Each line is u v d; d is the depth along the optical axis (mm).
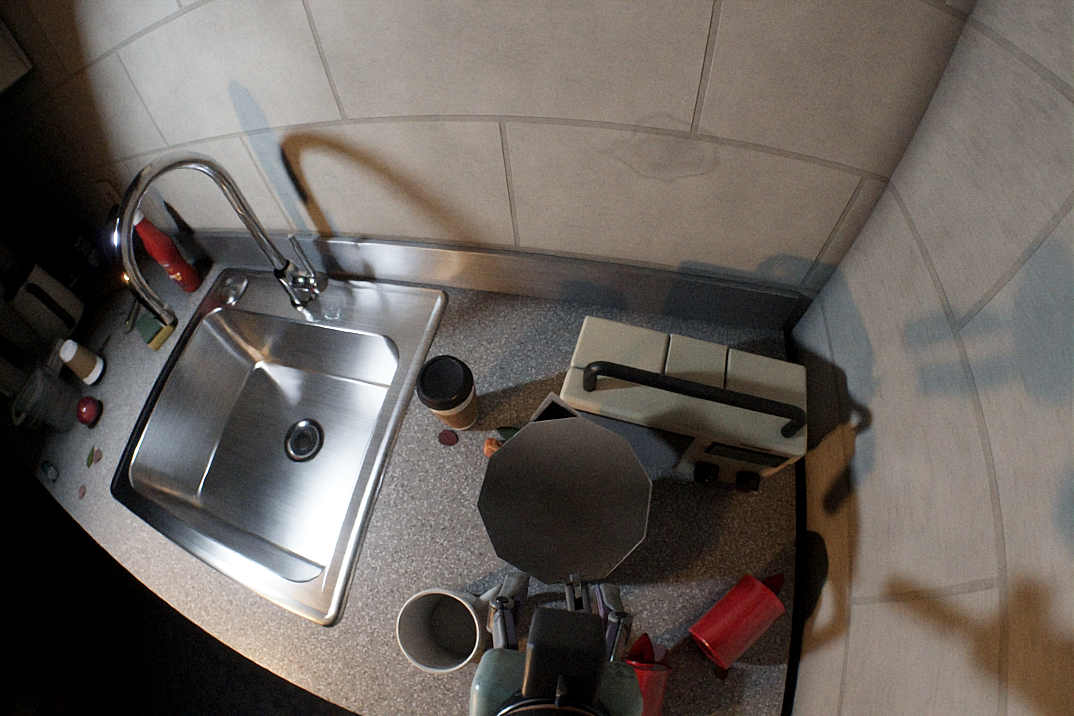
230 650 995
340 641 385
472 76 377
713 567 431
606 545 274
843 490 393
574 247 562
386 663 375
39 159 507
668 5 288
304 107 424
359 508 475
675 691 356
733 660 330
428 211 551
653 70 342
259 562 436
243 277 692
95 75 350
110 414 537
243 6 304
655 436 407
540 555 271
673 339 435
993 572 163
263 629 381
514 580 203
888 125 315
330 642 383
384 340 625
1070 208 136
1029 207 173
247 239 649
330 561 436
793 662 374
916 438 290
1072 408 132
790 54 294
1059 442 138
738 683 353
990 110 198
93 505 438
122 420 531
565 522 284
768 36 287
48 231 795
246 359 766
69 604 925
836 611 335
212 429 682
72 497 438
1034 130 157
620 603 189
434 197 527
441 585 429
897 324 344
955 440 239
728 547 443
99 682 774
